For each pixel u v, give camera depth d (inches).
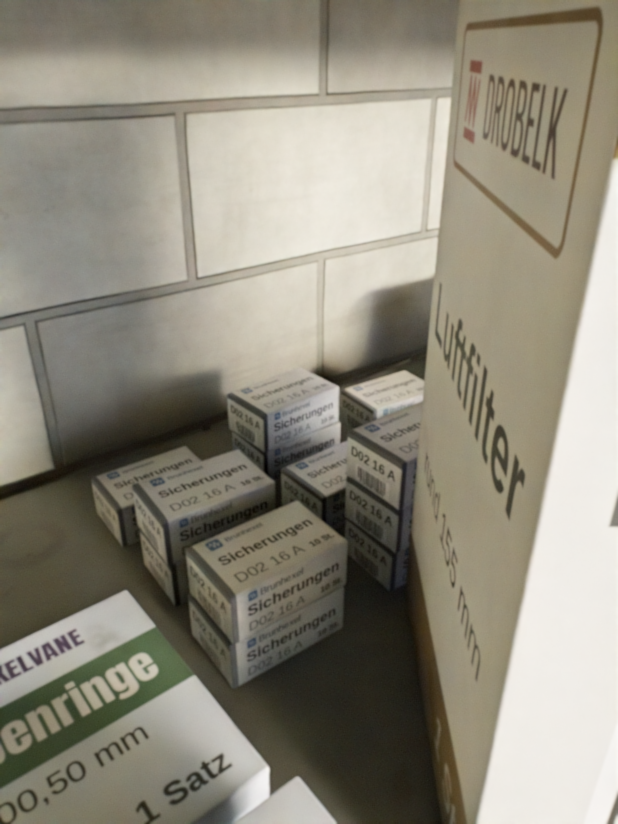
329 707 12.93
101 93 17.16
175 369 21.64
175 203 19.48
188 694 10.56
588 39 5.25
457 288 10.03
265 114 20.10
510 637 7.17
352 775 11.73
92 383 20.10
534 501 6.43
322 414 19.63
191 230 20.11
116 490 17.11
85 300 18.99
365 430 15.08
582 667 7.22
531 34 6.64
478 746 8.54
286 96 20.29
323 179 22.24
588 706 7.51
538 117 6.43
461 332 9.72
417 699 13.09
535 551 6.50
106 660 11.14
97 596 15.49
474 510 8.85
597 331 5.42
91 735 9.93
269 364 23.90
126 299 19.72
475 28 9.01
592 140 5.16
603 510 6.25
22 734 9.94
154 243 19.57
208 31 18.17
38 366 18.91
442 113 24.22
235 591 12.32
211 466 15.94
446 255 10.94
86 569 16.28
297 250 22.72
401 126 23.34
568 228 5.64
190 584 13.70
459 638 9.71
